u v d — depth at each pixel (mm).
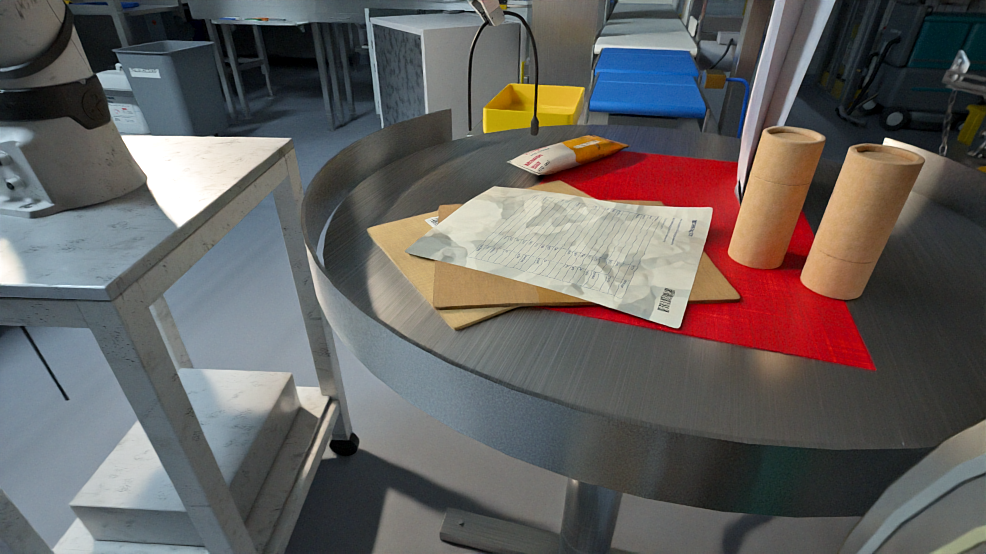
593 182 703
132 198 654
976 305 456
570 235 553
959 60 1415
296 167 892
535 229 566
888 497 94
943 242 557
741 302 459
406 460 1260
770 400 359
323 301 445
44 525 1116
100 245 547
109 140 647
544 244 536
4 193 628
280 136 3540
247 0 3288
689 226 566
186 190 676
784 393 365
